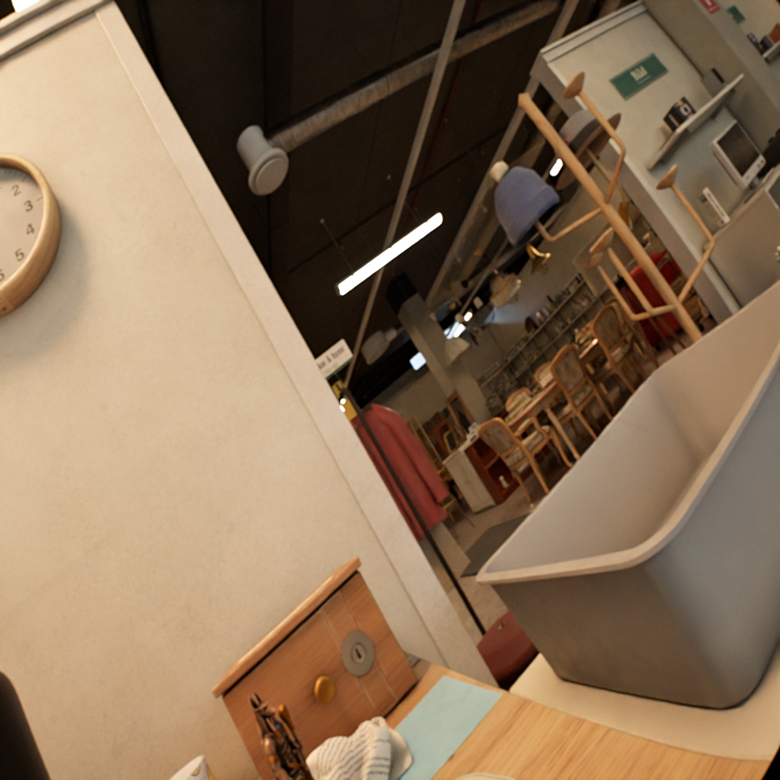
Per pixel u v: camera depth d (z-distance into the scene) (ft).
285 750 0.929
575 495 1.965
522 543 1.879
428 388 41.304
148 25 8.055
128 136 2.858
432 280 32.928
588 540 1.898
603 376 18.164
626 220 9.259
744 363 1.756
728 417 1.900
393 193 19.426
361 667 1.544
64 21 3.068
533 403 17.515
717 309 7.726
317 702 1.502
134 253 2.619
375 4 11.282
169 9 8.099
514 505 20.026
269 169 9.676
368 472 2.394
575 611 1.316
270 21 8.620
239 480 2.318
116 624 2.055
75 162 2.758
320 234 17.833
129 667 2.009
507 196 4.922
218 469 2.322
